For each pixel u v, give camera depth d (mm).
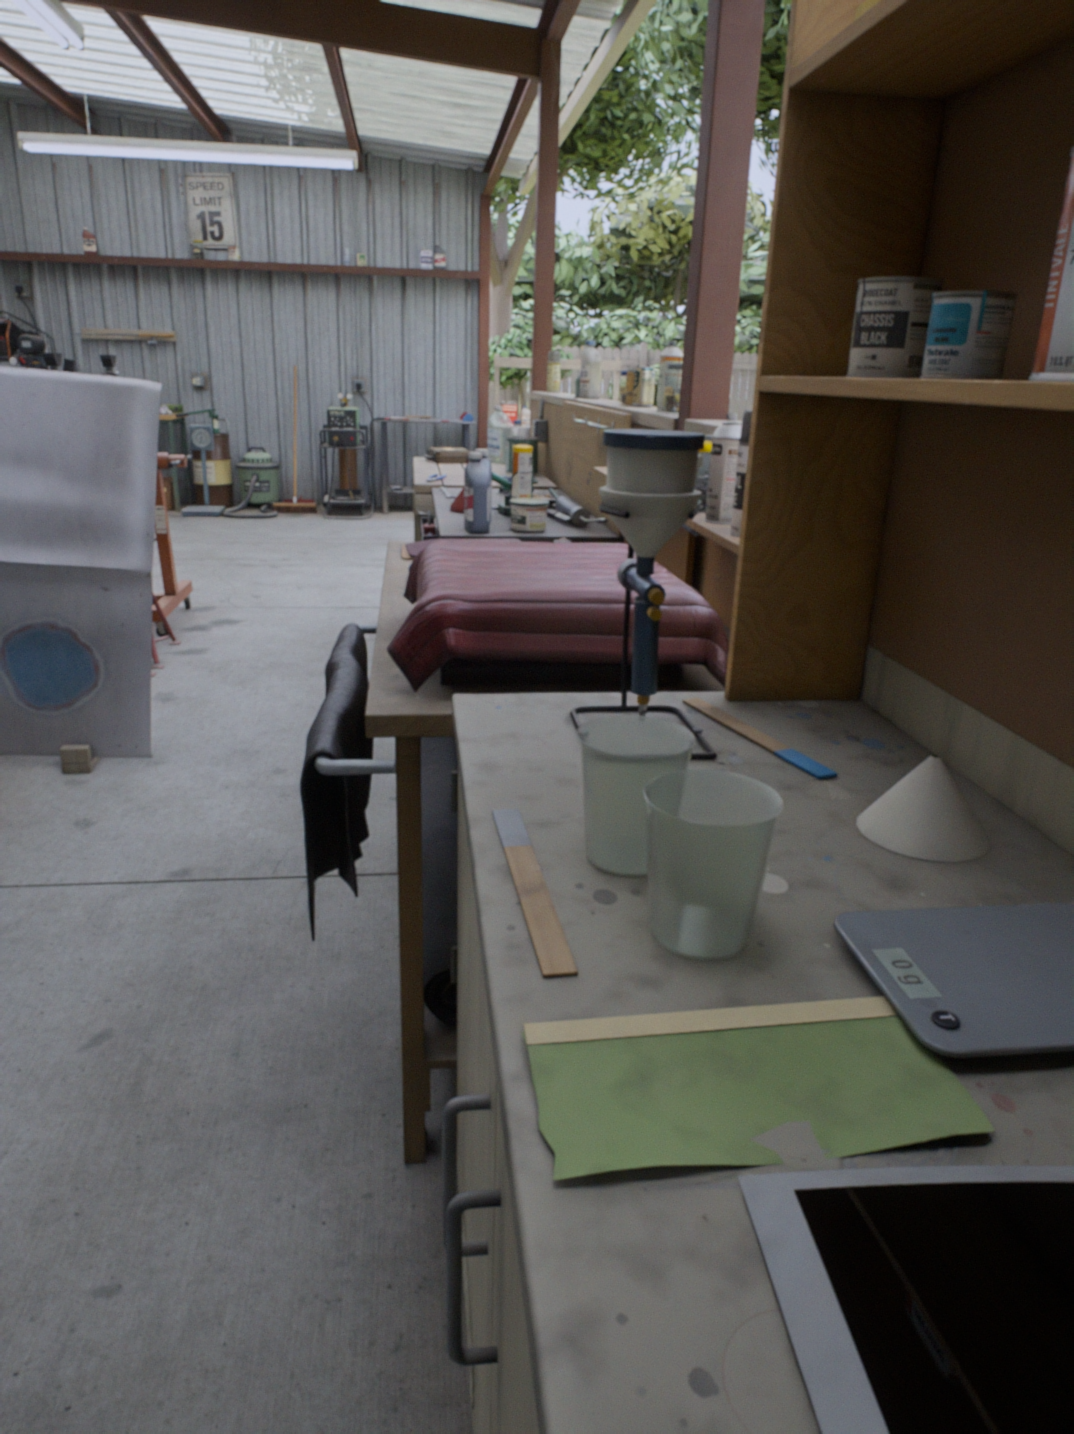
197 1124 1769
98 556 3194
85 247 8625
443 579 1505
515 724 1205
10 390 3151
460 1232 714
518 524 2906
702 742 1148
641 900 809
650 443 1039
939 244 1118
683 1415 408
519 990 686
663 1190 521
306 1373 1336
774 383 1129
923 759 1134
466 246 9156
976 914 769
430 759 2559
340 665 1786
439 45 4715
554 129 4855
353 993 2155
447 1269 726
